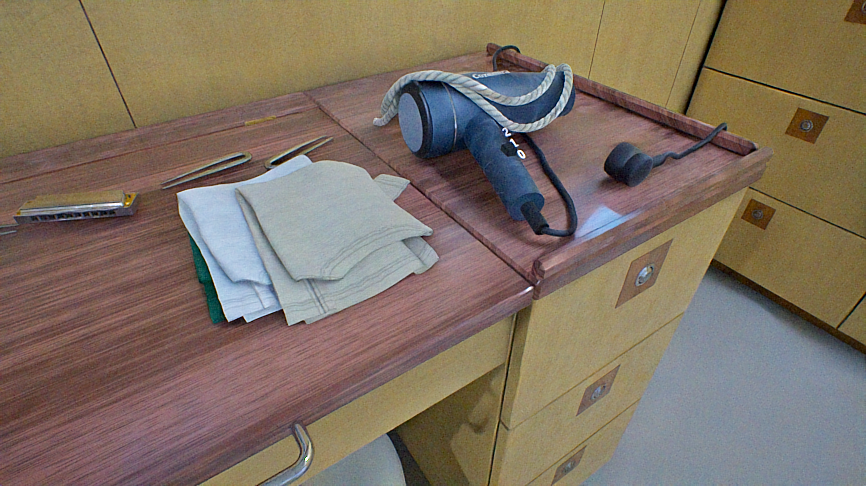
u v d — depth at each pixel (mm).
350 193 423
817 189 1147
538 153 528
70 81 542
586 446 779
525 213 411
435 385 415
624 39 1047
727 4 1165
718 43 1214
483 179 493
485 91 475
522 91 514
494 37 845
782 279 1294
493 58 744
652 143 554
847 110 1044
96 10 521
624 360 633
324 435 359
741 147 522
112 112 581
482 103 480
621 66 1093
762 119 1192
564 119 608
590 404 654
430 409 746
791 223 1223
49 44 514
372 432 397
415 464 1027
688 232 508
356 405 362
